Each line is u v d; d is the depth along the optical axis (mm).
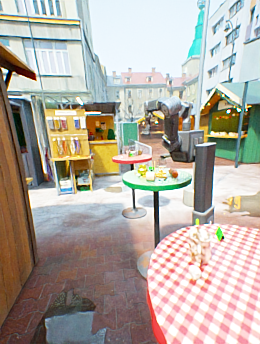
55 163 4569
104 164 6007
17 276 1873
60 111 4105
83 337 1503
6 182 1743
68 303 1766
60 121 4148
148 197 4143
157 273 637
